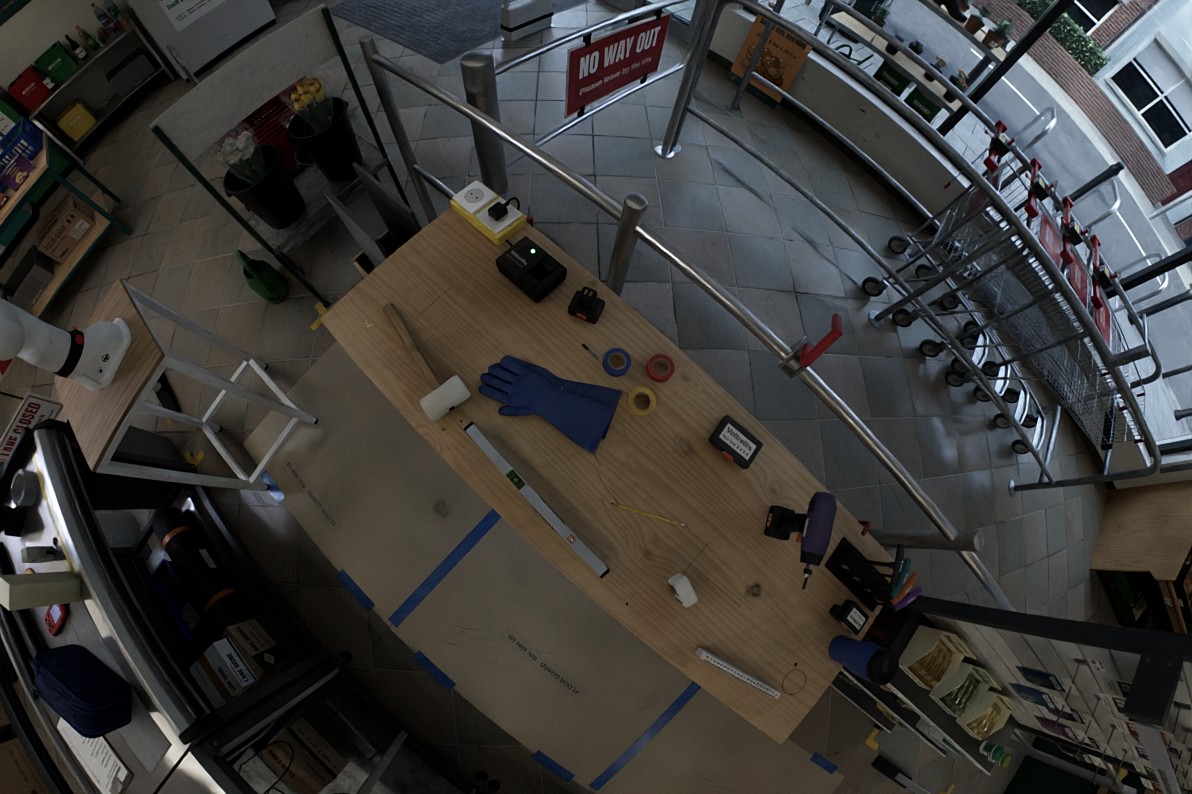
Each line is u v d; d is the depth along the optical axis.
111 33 1.281
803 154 2.177
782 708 0.792
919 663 0.844
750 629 0.828
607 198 0.807
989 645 0.754
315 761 1.014
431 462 1.565
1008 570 1.734
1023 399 1.811
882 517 1.715
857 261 2.023
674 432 0.906
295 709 1.157
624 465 0.879
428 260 0.936
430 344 0.892
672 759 1.394
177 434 1.441
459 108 0.845
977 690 0.838
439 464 1.567
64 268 1.315
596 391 0.901
